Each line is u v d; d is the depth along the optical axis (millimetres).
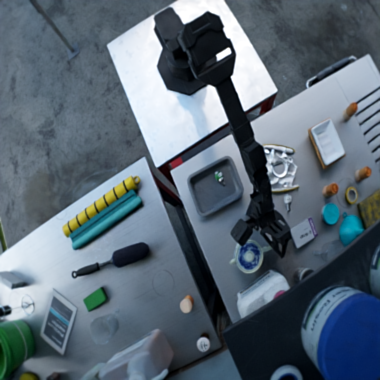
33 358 949
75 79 2048
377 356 282
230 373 674
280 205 930
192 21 590
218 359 817
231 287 913
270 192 719
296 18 1921
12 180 2006
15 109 2092
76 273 938
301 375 385
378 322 288
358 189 903
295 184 933
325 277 403
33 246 1007
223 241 936
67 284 973
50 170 1972
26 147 2027
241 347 404
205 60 601
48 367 938
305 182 930
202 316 911
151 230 966
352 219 870
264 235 809
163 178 1870
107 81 2011
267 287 746
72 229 958
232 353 404
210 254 935
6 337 806
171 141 971
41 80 2093
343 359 288
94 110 1991
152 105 996
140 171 996
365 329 290
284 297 407
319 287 401
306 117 956
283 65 1882
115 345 926
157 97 998
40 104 2061
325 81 966
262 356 397
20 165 2014
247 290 834
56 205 1931
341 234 879
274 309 406
